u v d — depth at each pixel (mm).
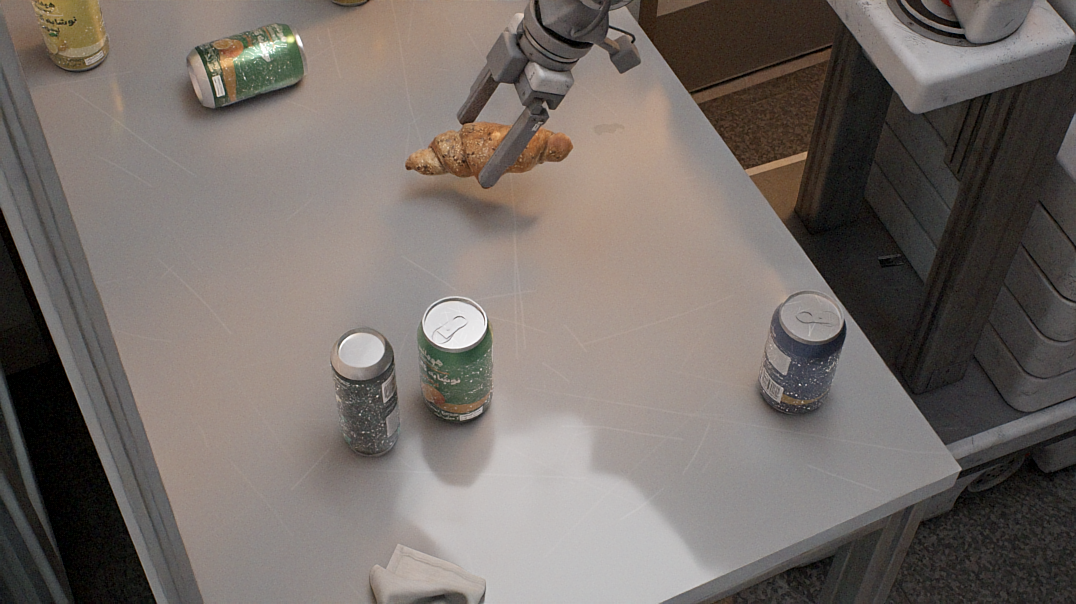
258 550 1274
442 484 1319
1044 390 1979
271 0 1693
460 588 1221
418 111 1595
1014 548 2147
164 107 1586
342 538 1283
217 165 1539
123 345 1398
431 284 1454
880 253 2182
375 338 1253
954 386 2043
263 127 1573
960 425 2005
